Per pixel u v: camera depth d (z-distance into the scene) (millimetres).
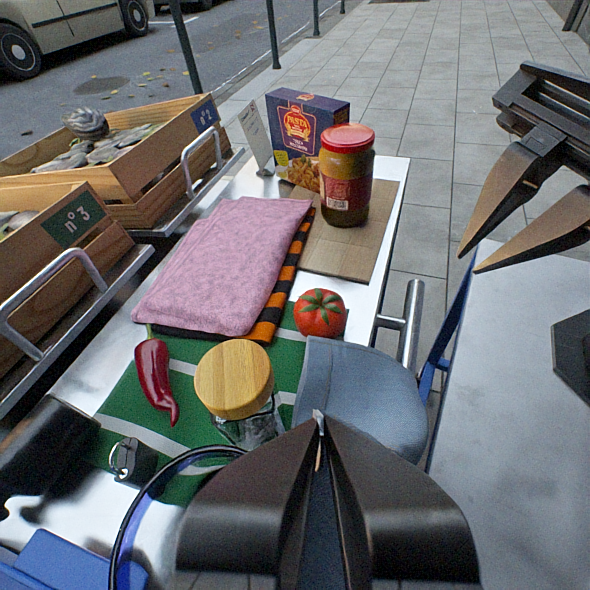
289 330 350
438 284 1517
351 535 92
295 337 343
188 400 305
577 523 362
